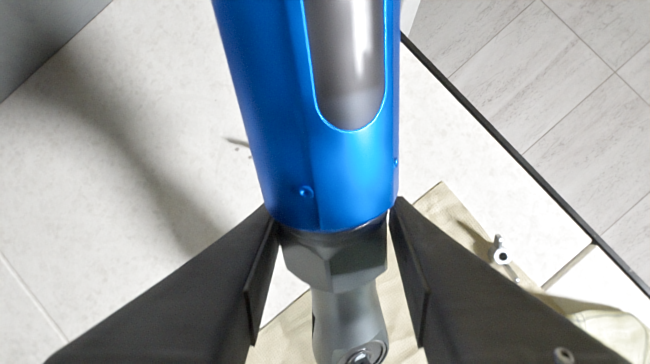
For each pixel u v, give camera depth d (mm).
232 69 75
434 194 213
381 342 145
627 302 203
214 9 70
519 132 973
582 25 977
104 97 232
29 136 235
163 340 60
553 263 207
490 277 77
